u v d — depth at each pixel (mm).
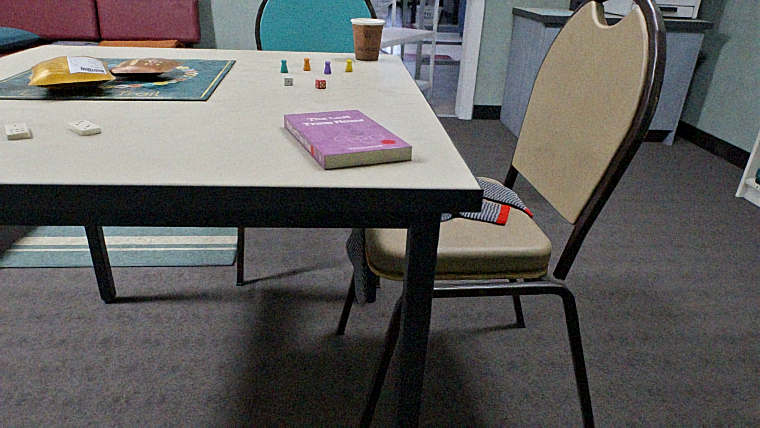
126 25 3089
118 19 3076
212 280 1701
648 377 1368
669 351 1467
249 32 3303
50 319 1487
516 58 3312
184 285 1669
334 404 1245
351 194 549
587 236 2090
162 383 1283
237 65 1137
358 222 615
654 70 817
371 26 1190
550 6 3342
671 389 1331
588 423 1106
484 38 3406
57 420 1166
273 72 1081
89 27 3079
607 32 946
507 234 994
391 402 1257
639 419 1237
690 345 1494
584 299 1686
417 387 722
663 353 1458
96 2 3079
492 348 1451
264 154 625
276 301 1611
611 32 934
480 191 557
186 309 1556
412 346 689
